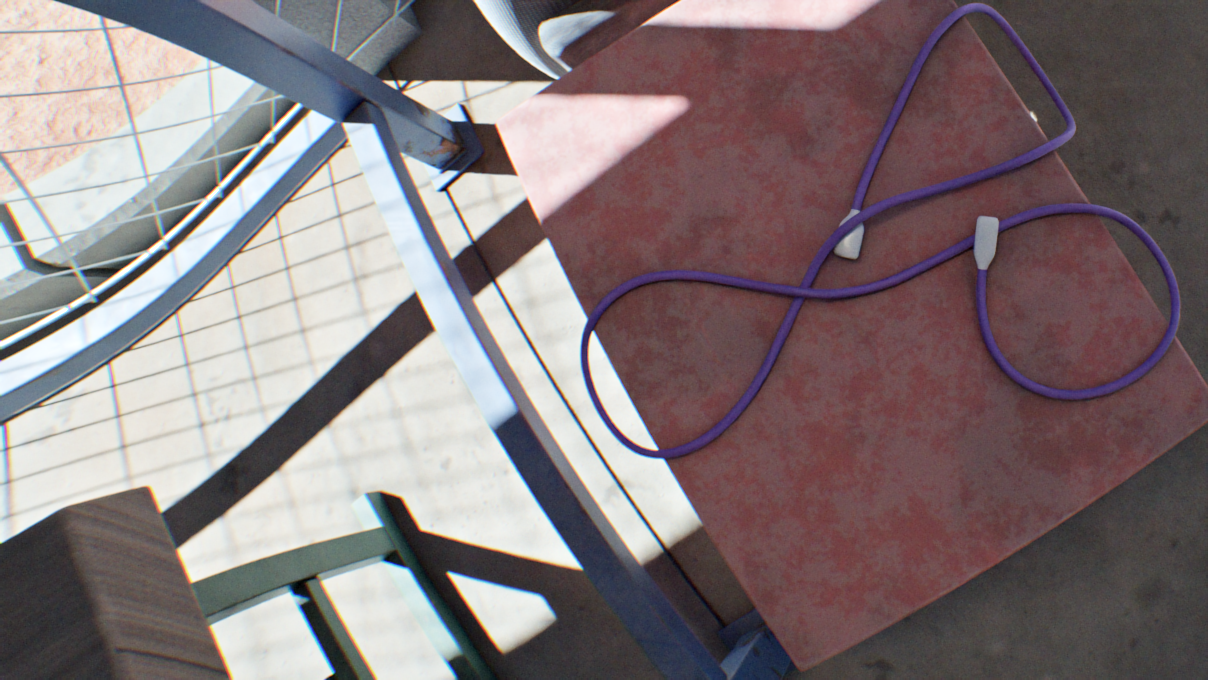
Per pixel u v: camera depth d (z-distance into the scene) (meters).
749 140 0.530
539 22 0.626
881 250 0.515
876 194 0.523
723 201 0.521
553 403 0.770
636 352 0.500
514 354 0.780
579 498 0.570
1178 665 0.716
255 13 0.486
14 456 0.741
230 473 0.738
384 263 0.797
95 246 0.739
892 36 0.545
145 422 0.748
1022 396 0.497
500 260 0.800
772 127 0.532
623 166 0.526
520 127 0.531
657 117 0.533
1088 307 0.508
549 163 0.526
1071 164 0.824
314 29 0.712
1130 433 0.492
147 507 0.355
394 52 0.843
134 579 0.334
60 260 0.728
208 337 0.772
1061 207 0.515
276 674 0.690
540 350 0.781
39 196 0.601
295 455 0.746
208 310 0.779
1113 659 0.719
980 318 0.501
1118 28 0.855
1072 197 0.523
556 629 0.718
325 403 0.761
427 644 0.705
